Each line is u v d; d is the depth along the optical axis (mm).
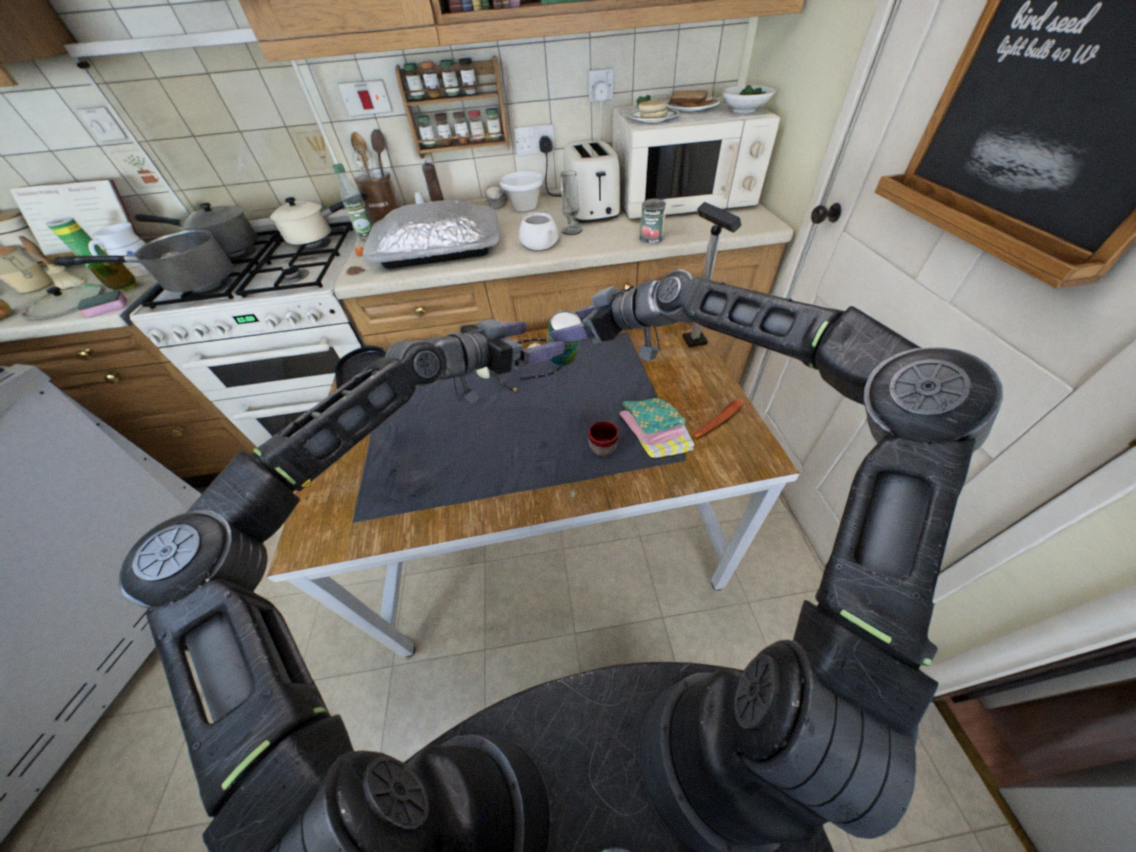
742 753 355
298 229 1380
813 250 1283
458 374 635
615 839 429
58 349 1264
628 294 660
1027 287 752
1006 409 809
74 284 1330
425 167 1457
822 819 343
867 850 1004
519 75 1386
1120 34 583
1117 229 610
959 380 345
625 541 1587
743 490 936
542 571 1526
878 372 389
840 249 1173
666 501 887
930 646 316
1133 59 575
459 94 1394
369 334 1377
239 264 1419
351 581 1542
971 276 844
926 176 887
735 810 359
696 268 1379
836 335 430
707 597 1429
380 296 1287
